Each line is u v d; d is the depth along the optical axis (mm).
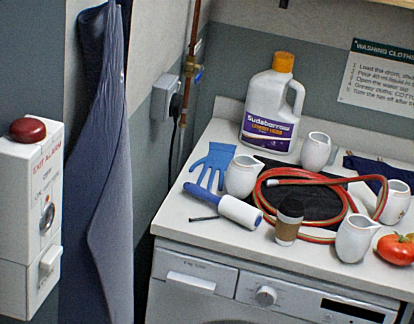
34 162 630
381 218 1772
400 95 1997
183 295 1759
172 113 1617
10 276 694
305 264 1606
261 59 2053
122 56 1087
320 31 1969
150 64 1521
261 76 1941
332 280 1609
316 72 2030
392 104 2016
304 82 2055
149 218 1898
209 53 2085
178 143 1936
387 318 1630
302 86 1938
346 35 1956
